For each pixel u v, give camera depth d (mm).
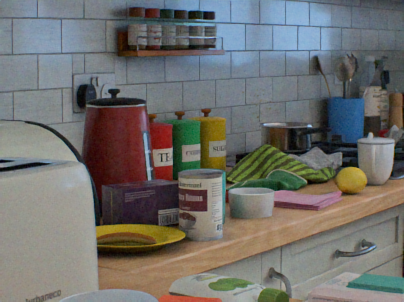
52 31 2106
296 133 2583
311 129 2507
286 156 2310
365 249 2050
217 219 1626
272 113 2904
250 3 2769
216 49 2639
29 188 1003
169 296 1075
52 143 1751
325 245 2003
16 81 2024
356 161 2444
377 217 2194
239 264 1714
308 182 2312
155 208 1722
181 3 2494
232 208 1849
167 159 2283
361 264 2138
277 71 2915
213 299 1061
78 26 2175
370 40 3450
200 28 2477
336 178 2121
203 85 2598
